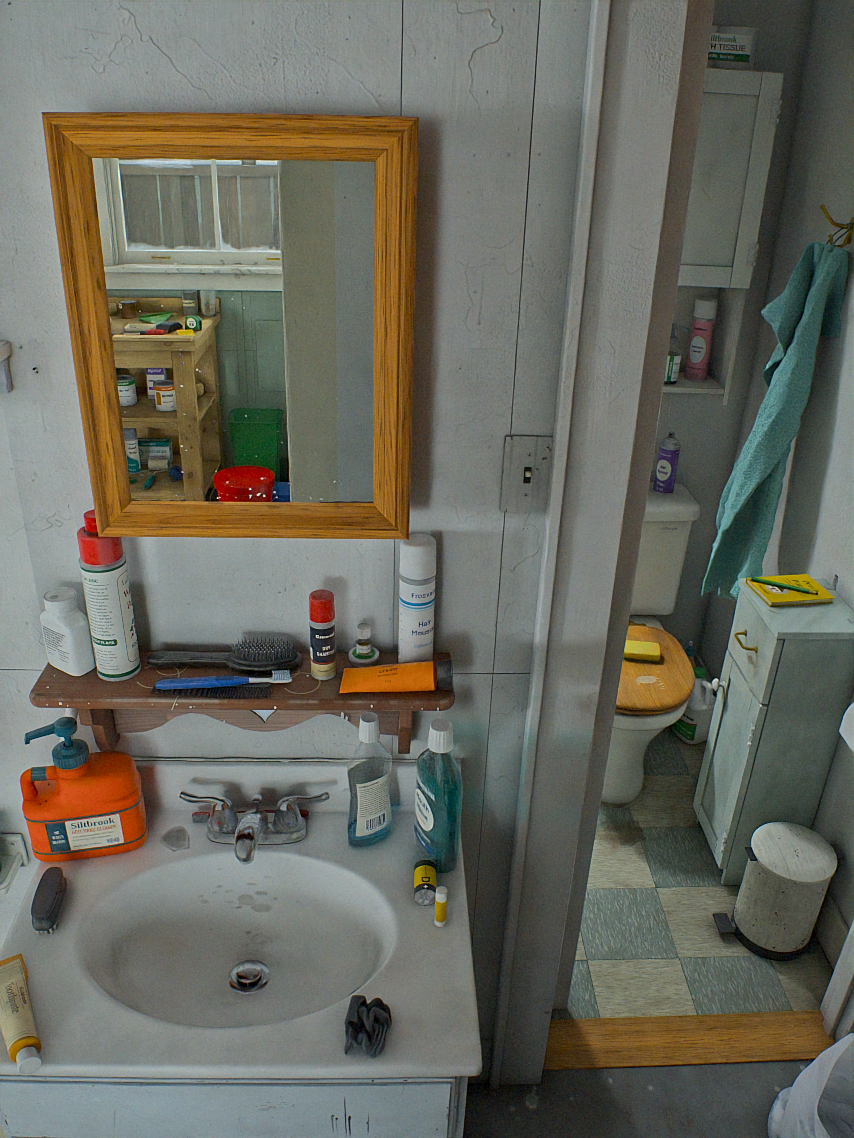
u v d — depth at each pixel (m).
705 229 2.354
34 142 1.043
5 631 1.345
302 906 1.401
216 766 1.450
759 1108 1.827
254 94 1.030
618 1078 1.887
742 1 2.279
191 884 1.388
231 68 1.017
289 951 1.385
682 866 2.446
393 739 1.462
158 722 1.408
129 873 1.352
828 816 2.219
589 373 1.177
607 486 1.252
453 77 1.030
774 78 2.185
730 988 2.095
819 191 2.281
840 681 2.092
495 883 1.619
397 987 1.190
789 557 2.469
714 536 2.994
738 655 2.257
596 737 1.670
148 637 1.359
